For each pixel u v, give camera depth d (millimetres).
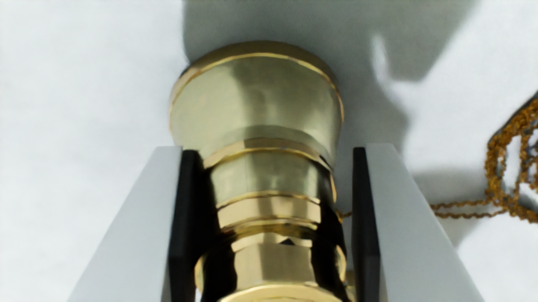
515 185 226
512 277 250
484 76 207
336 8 193
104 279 158
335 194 193
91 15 190
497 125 216
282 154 185
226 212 177
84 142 210
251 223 174
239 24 194
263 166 182
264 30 196
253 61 194
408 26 197
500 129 217
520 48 203
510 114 215
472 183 227
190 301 178
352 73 204
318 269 171
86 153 213
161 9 190
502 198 231
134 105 205
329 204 185
